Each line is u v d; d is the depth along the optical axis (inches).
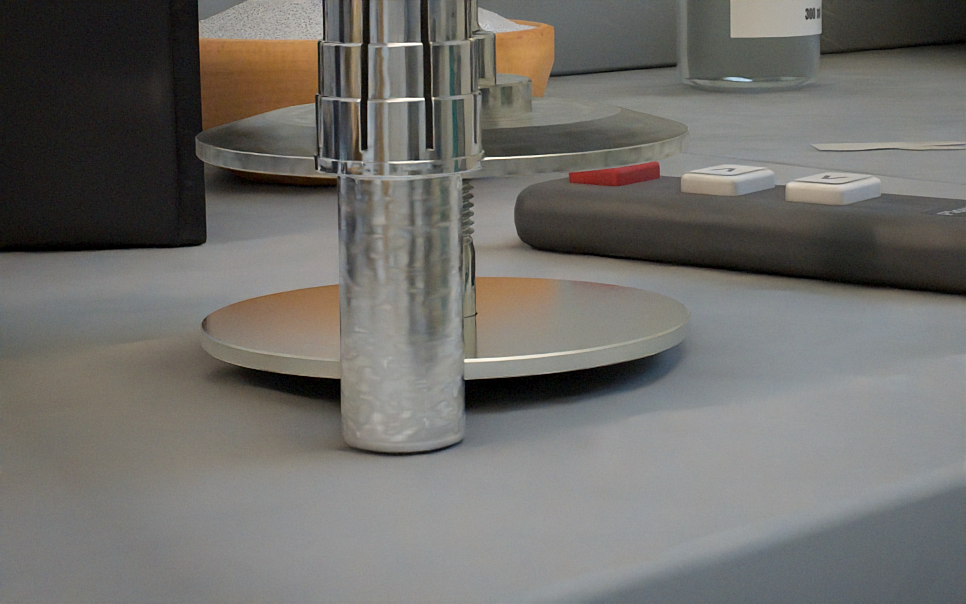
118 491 11.08
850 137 27.35
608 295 14.93
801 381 13.47
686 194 17.86
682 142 13.74
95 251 18.85
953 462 11.50
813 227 16.90
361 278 11.70
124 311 16.03
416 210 11.64
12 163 18.52
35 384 13.60
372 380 11.71
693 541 10.14
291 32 22.51
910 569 11.11
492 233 19.66
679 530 10.30
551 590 9.47
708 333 15.00
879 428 12.25
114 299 16.53
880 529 10.93
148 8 18.87
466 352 12.87
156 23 18.92
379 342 11.68
